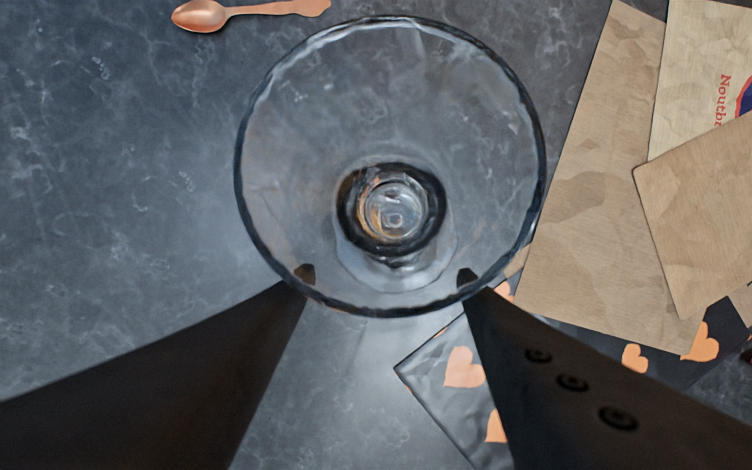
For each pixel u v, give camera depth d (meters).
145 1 0.266
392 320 0.323
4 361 0.280
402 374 0.328
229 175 0.289
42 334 0.282
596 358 0.058
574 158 0.330
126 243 0.283
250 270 0.300
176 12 0.264
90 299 0.284
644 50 0.329
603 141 0.333
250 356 0.062
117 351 0.291
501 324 0.070
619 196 0.339
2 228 0.269
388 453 0.338
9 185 0.267
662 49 0.331
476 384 0.342
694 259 0.358
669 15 0.327
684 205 0.349
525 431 0.051
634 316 0.357
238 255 0.297
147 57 0.271
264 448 0.319
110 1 0.263
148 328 0.293
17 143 0.265
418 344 0.330
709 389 0.385
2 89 0.259
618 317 0.354
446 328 0.330
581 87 0.325
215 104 0.281
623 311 0.354
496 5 0.305
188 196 0.286
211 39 0.276
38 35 0.259
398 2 0.293
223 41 0.277
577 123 0.326
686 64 0.335
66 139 0.269
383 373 0.328
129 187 0.279
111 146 0.274
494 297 0.084
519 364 0.057
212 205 0.290
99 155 0.273
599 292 0.348
